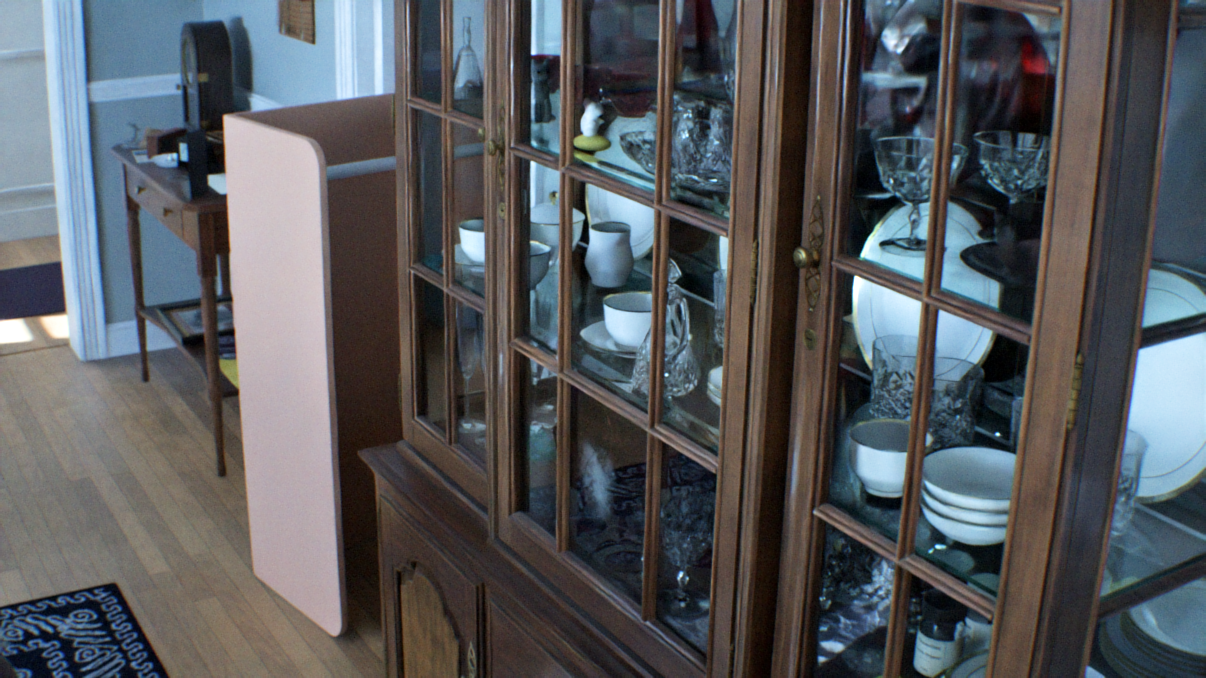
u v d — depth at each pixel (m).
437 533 2.322
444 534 2.243
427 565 2.357
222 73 4.184
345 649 3.087
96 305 4.706
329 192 3.247
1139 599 1.329
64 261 4.753
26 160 6.116
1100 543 1.266
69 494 3.773
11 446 4.061
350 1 3.502
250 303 3.110
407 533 2.411
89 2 4.423
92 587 3.290
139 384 4.552
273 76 4.107
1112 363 1.198
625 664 1.853
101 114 4.550
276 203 2.929
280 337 3.032
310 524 3.102
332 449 2.961
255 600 3.276
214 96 4.193
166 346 4.880
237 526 3.629
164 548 3.502
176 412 4.337
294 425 3.064
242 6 4.269
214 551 3.496
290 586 3.248
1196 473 1.463
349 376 3.413
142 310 4.483
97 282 4.684
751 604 1.602
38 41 5.994
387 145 3.316
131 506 3.718
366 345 3.422
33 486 3.812
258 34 4.173
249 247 3.061
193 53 4.159
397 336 3.476
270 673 2.985
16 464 3.944
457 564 2.256
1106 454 1.231
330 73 3.712
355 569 3.432
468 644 2.262
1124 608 1.316
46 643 3.045
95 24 4.454
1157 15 1.106
